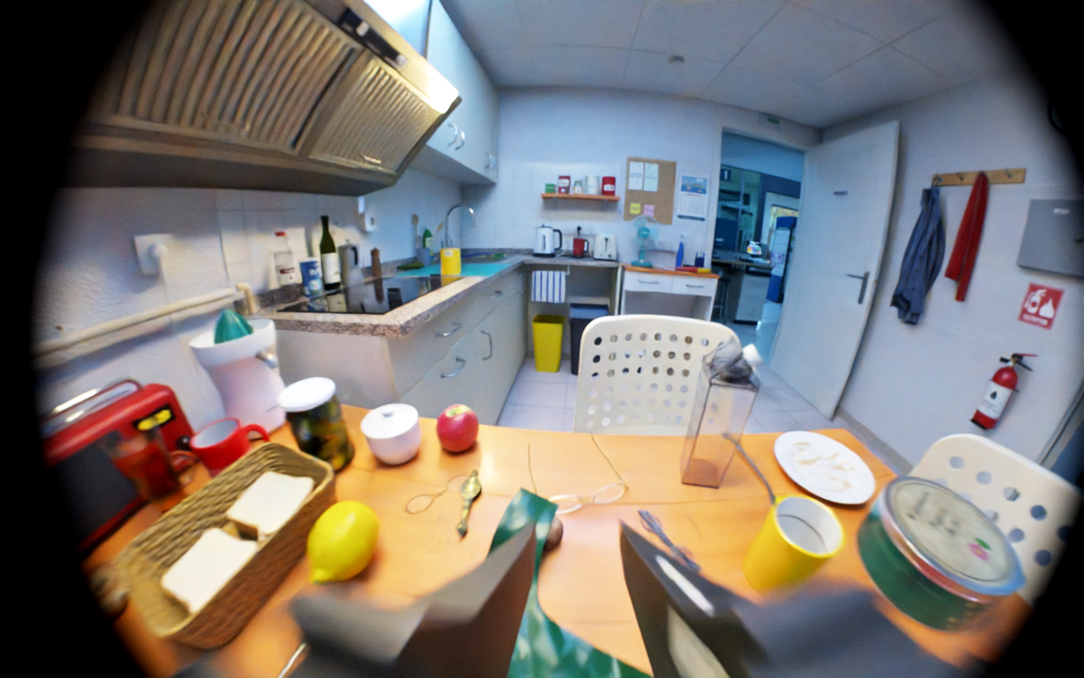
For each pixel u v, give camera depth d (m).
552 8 0.998
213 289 0.501
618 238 2.243
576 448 0.482
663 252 2.257
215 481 0.226
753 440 0.490
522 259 1.911
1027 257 0.507
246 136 0.382
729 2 0.807
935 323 1.019
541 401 1.969
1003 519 0.184
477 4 0.941
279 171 0.538
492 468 0.427
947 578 0.129
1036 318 0.502
